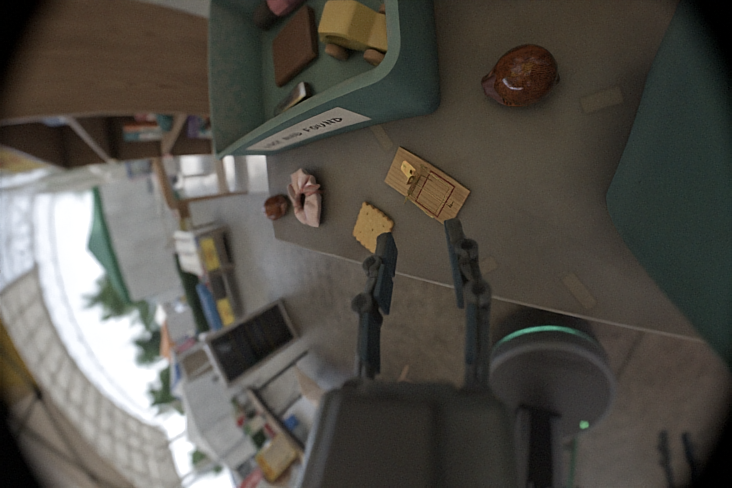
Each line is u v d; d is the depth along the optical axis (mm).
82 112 241
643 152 73
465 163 205
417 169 231
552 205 164
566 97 132
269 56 336
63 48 167
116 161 698
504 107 167
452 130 203
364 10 167
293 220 412
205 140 1124
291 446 1276
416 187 237
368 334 108
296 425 3286
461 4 155
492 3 140
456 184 210
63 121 331
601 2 86
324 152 317
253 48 325
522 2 125
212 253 2490
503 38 147
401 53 107
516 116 163
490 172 192
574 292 165
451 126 202
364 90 144
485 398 56
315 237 382
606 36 95
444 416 55
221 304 2822
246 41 310
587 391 466
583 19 101
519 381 613
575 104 129
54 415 466
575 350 482
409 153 231
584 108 126
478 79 173
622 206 85
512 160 176
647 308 119
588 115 125
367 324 111
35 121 280
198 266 2554
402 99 165
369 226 294
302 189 338
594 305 153
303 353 2069
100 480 579
